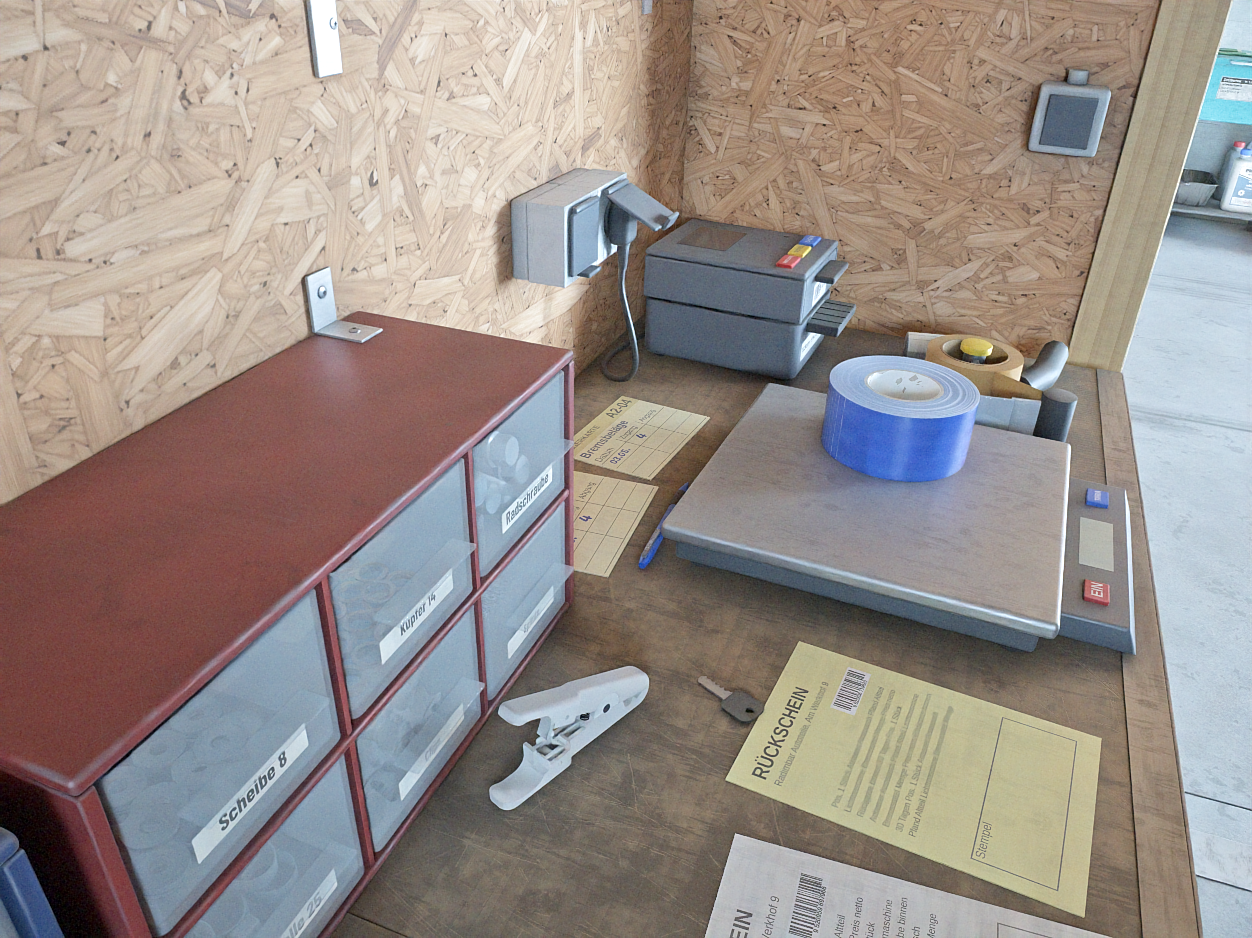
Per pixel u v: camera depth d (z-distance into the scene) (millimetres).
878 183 1226
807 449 868
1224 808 1664
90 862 330
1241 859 1567
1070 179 1141
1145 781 595
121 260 485
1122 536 786
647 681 634
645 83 1109
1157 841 555
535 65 853
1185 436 2916
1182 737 1812
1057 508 793
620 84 1041
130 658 360
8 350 437
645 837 550
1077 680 677
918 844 550
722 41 1214
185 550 422
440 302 787
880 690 661
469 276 823
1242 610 2163
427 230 746
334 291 654
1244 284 4244
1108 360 1211
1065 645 710
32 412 455
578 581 761
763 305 1060
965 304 1256
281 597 396
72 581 400
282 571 411
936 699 655
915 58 1142
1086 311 1193
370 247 682
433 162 734
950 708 648
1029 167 1152
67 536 428
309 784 442
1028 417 956
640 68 1085
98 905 346
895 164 1207
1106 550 767
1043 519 777
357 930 493
